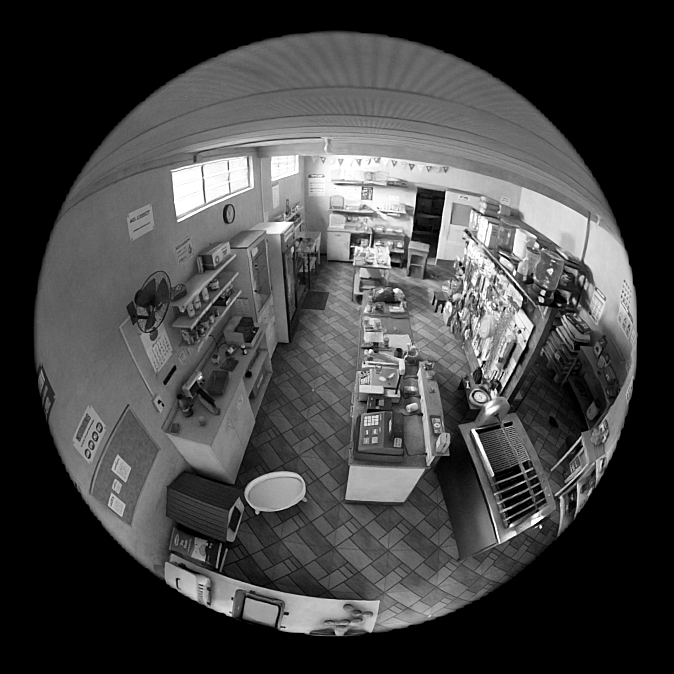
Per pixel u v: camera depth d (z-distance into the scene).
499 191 5.819
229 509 1.912
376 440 1.907
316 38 0.124
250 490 2.405
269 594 1.187
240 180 3.216
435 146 1.940
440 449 1.772
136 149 0.626
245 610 0.963
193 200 2.299
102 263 1.266
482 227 3.341
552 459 2.593
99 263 1.236
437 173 5.860
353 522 2.308
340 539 2.155
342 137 2.061
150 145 0.685
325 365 4.131
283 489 2.442
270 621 0.894
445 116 0.535
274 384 3.798
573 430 2.881
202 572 1.226
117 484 1.291
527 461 1.815
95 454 1.148
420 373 2.545
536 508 1.310
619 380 2.287
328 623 0.935
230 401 2.414
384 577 1.788
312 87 0.370
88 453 1.069
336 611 1.090
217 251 2.502
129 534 1.169
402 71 0.238
